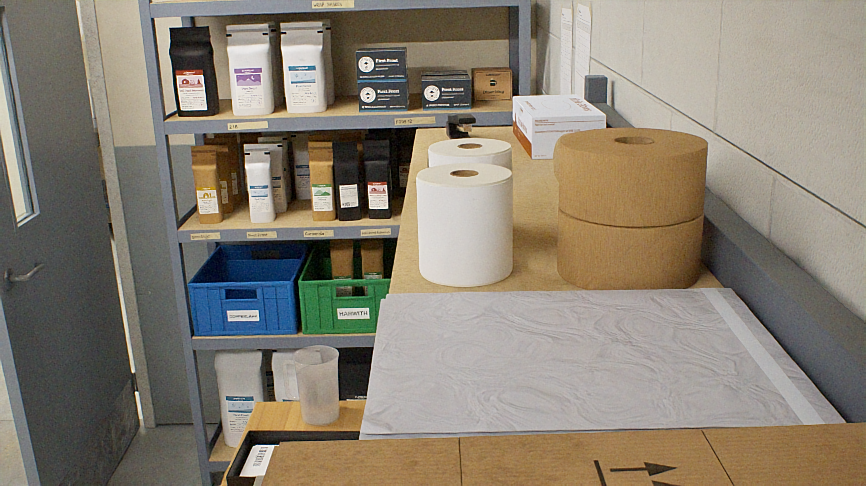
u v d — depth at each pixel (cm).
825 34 72.0
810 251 76.4
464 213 83.5
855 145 67.2
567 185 84.2
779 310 70.1
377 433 56.7
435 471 47.7
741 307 75.4
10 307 246.9
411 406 59.9
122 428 335.3
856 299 67.7
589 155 80.5
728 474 46.4
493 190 83.6
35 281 264.0
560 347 68.3
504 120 269.1
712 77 103.7
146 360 348.9
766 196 86.9
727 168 99.1
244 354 310.5
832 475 45.9
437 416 58.4
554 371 64.3
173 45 271.6
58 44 286.4
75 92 300.1
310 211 298.9
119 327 337.0
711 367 64.3
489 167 89.6
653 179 78.9
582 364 65.3
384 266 331.1
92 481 302.4
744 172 93.3
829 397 60.8
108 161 320.9
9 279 244.9
